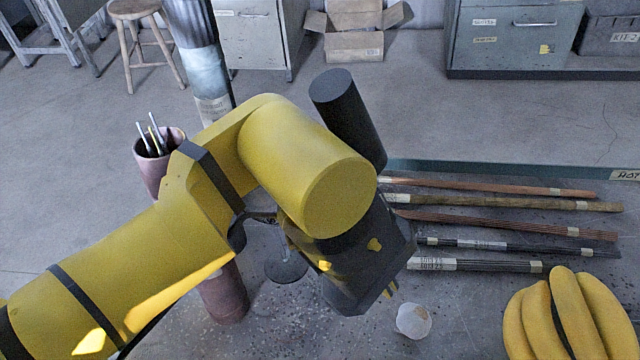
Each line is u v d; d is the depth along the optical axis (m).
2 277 1.778
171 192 0.310
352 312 0.461
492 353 0.611
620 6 2.406
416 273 0.707
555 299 0.582
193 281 0.309
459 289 0.682
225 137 0.342
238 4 2.272
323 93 0.324
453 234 0.755
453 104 2.343
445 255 0.727
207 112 0.719
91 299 0.279
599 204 0.758
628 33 2.240
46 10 2.654
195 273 0.304
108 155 2.263
